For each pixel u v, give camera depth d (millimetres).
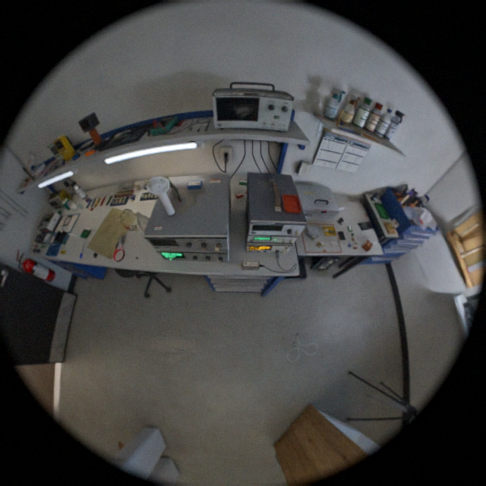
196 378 1119
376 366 1020
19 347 516
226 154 906
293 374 1118
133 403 917
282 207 601
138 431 753
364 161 865
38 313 827
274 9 220
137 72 444
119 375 1050
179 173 1106
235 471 582
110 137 645
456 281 582
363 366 1053
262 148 919
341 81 456
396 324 1211
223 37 350
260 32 322
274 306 1454
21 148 524
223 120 540
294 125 643
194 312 1432
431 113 357
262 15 250
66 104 447
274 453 685
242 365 1188
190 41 356
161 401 971
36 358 654
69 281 1413
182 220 605
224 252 677
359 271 1590
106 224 920
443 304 680
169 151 930
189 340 1297
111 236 866
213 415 932
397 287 1349
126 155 651
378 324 1254
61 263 1055
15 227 683
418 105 368
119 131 676
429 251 925
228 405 989
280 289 1535
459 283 548
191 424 869
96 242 846
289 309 1433
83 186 1095
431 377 538
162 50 373
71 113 510
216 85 571
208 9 229
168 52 388
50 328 936
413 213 808
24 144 513
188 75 511
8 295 535
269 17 255
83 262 779
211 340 1304
